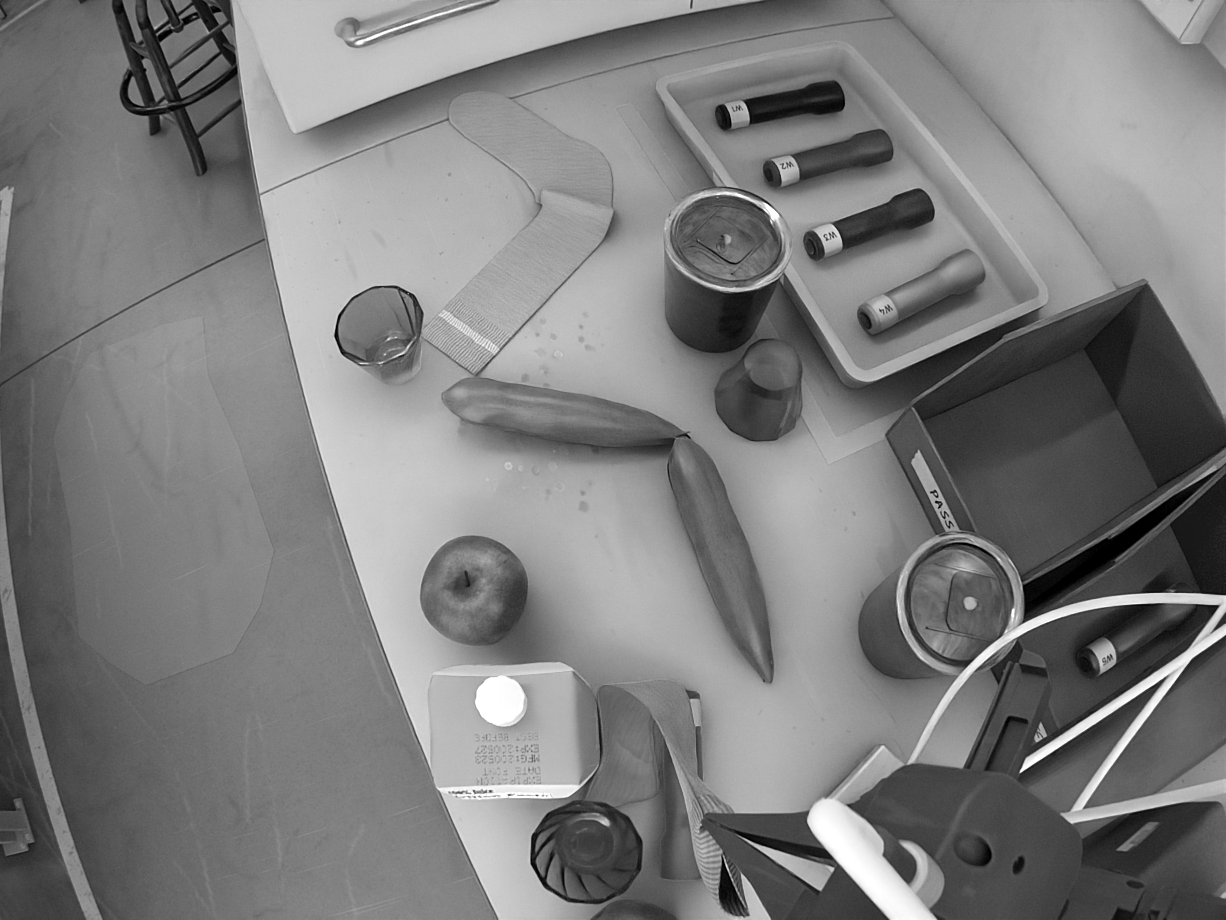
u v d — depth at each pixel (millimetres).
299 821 1193
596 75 707
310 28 547
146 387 1473
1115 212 616
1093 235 661
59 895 1092
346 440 575
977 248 636
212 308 1537
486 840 480
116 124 1770
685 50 724
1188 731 271
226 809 1192
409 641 525
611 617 533
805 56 679
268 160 675
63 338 1521
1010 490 561
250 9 498
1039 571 462
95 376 1484
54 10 2076
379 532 551
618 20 686
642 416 554
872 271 626
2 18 2114
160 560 1347
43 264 1601
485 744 323
